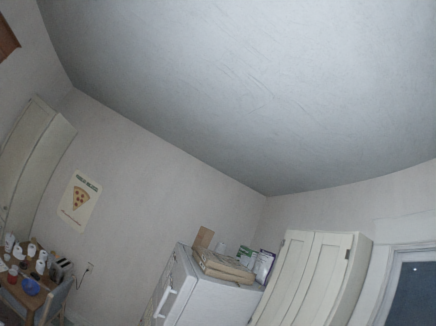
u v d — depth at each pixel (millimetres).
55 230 906
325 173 886
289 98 576
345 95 426
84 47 684
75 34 570
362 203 675
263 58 477
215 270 740
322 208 975
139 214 1294
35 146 720
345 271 381
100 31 545
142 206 1326
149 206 1349
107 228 1145
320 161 815
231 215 1593
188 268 719
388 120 368
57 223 939
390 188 516
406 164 423
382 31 165
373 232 514
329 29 277
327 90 455
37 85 772
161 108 1060
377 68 268
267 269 904
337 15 225
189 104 898
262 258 984
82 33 562
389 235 398
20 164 602
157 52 618
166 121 1205
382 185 580
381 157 521
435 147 220
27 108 708
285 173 1127
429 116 191
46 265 612
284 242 796
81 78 1094
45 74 811
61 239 909
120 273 1049
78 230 1020
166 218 1370
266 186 1515
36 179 804
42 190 917
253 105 704
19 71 457
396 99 285
